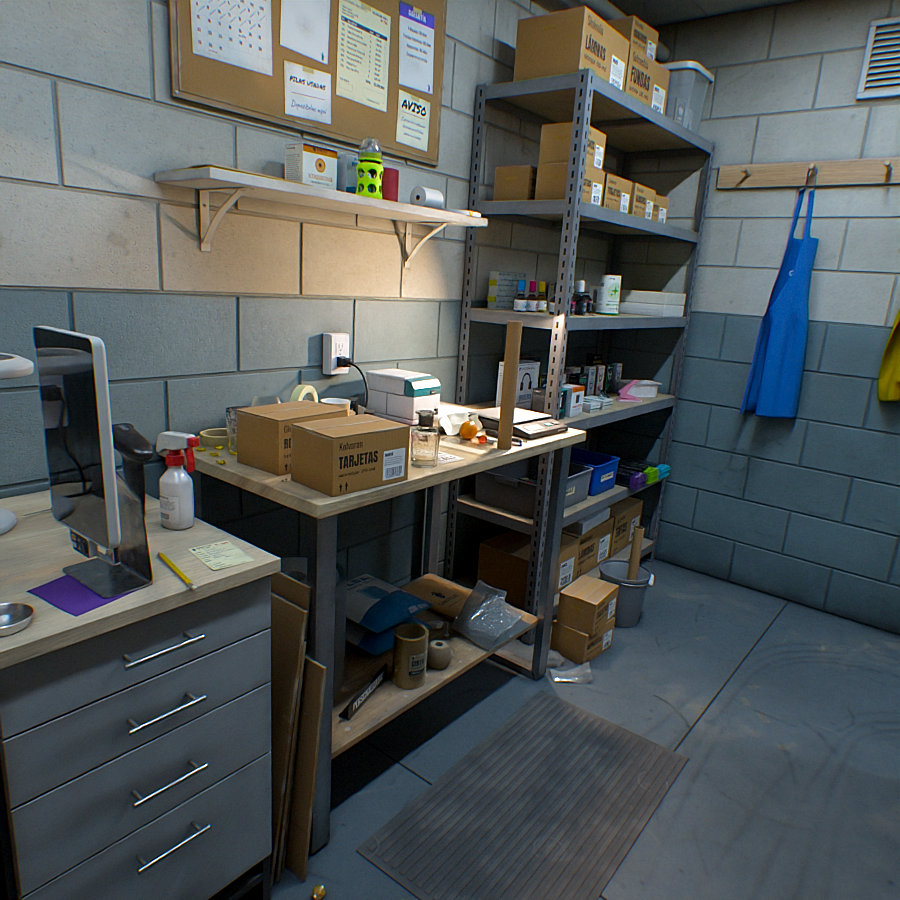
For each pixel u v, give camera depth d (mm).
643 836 1624
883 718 2155
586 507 2589
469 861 1517
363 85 1854
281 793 1391
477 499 2558
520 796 1720
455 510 2572
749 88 2745
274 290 1785
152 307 1540
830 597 2849
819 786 1832
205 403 1695
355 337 2043
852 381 2676
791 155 2688
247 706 1209
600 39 2133
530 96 2268
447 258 2298
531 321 2235
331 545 1348
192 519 1285
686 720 2078
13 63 1244
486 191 2386
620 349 3273
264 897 1376
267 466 1427
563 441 1947
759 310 2851
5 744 893
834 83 2562
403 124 1997
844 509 2768
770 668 2404
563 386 2437
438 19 2021
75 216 1377
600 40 2135
